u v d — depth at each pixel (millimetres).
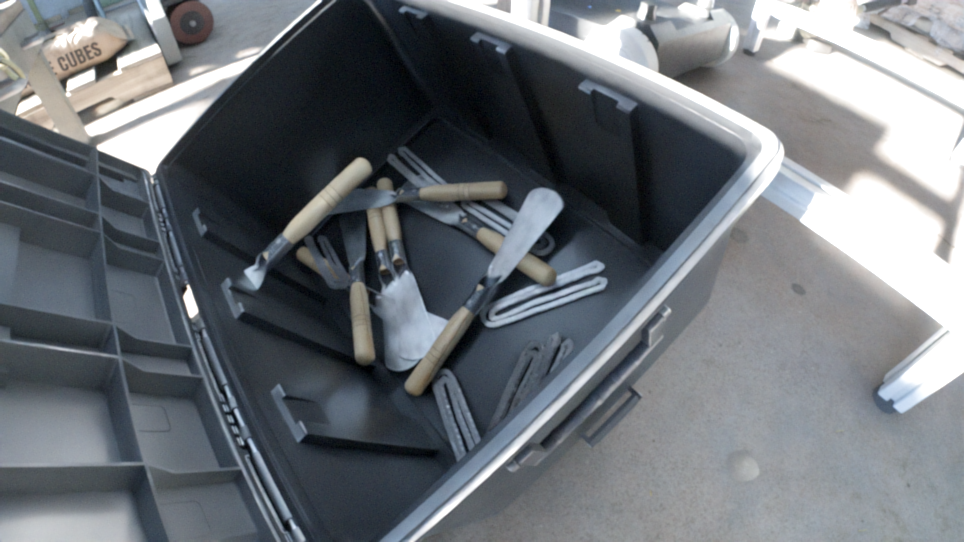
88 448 201
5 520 134
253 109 523
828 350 592
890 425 505
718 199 236
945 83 940
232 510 237
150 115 1078
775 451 494
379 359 568
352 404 407
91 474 172
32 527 142
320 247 696
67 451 189
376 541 232
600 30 950
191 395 296
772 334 612
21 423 178
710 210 236
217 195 562
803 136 1028
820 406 532
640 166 371
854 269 707
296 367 397
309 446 308
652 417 532
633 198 418
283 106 548
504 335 533
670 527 443
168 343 294
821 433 506
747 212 799
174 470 237
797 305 649
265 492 267
